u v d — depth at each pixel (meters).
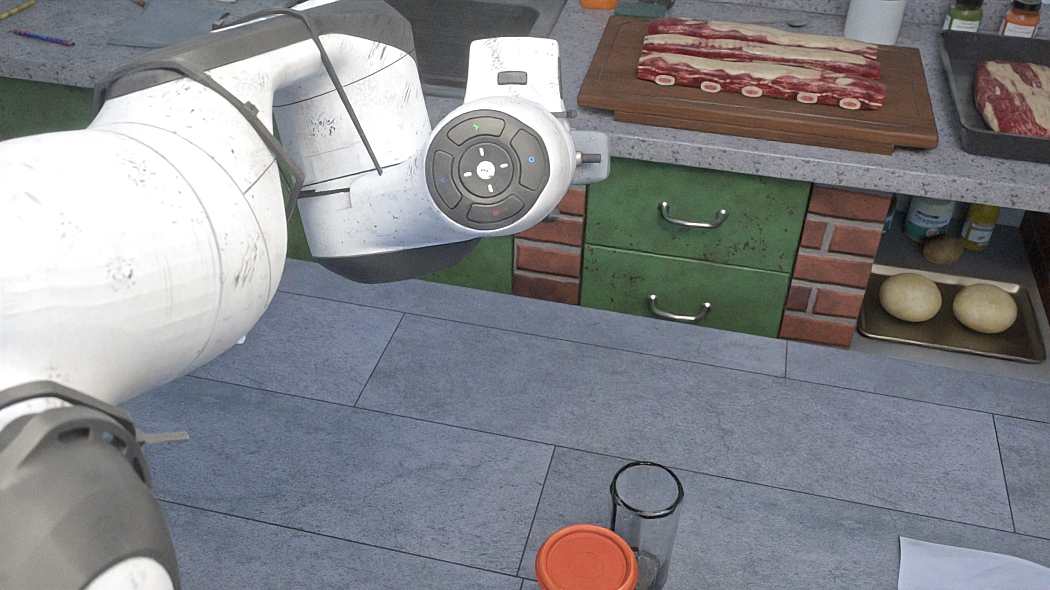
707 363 1.366
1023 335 1.866
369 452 1.220
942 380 1.349
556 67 0.705
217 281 0.395
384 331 1.404
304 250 1.882
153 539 0.304
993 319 1.835
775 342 1.405
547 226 1.726
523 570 1.087
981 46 1.792
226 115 0.446
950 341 1.847
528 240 1.752
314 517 1.138
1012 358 1.793
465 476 1.193
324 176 0.612
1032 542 1.134
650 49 1.654
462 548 1.109
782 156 1.519
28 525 0.272
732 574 1.089
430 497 1.166
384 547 1.107
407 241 0.612
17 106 1.829
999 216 2.167
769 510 1.162
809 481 1.199
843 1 1.951
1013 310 1.846
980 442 1.258
